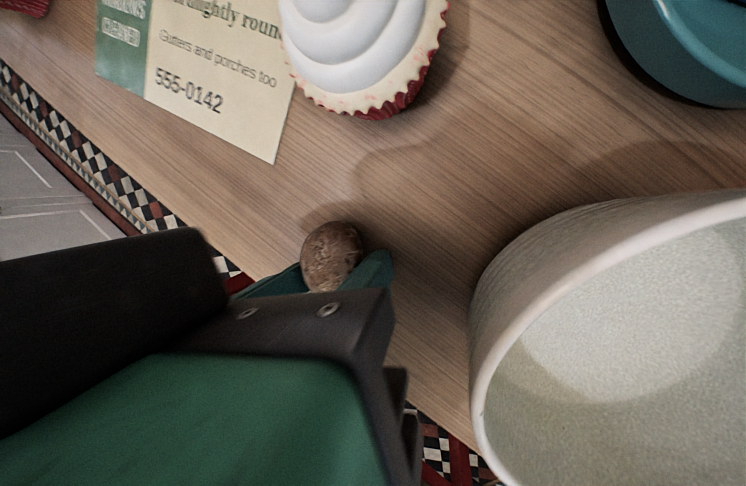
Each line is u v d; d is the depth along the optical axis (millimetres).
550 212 109
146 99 157
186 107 149
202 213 173
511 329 52
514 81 98
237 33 125
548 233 68
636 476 75
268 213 155
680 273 83
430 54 78
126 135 174
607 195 100
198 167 162
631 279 93
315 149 133
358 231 140
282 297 50
